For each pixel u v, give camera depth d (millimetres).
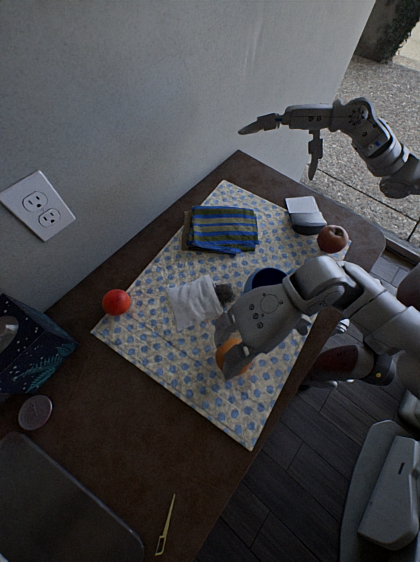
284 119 470
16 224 397
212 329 543
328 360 786
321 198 723
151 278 594
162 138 530
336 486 1114
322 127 472
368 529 998
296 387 499
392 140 465
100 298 573
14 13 268
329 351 805
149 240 646
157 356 516
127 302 533
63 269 529
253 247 634
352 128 458
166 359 514
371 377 670
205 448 451
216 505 417
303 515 1068
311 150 505
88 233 524
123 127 443
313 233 651
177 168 628
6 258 417
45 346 436
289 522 1057
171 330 540
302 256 630
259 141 898
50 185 397
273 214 687
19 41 283
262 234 657
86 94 366
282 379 502
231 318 384
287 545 1027
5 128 317
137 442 453
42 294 524
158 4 372
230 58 548
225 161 781
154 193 615
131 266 611
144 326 543
